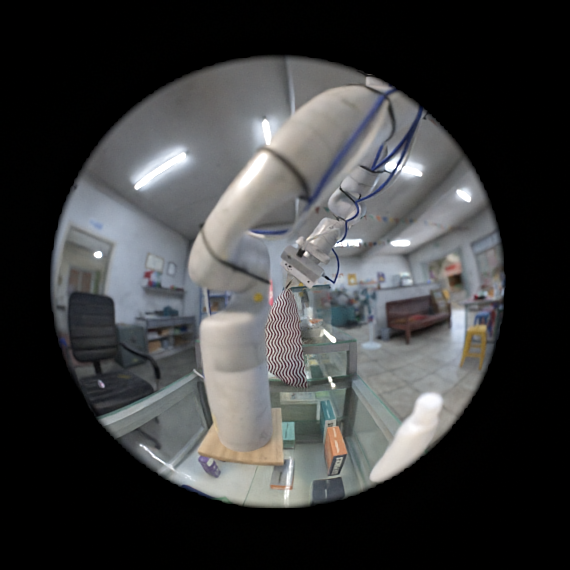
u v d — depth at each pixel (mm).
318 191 97
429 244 3575
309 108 60
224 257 128
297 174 89
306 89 428
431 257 3568
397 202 2027
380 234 3482
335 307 4629
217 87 397
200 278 141
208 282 143
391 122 50
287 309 372
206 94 443
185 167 1313
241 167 1533
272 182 94
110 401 202
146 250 2038
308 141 74
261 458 88
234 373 123
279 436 130
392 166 1223
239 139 1102
